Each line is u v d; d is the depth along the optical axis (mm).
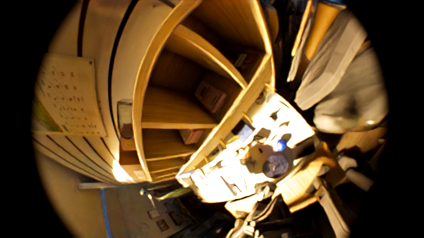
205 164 606
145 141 156
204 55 79
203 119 173
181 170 330
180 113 142
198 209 1322
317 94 80
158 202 1169
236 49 159
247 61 137
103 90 62
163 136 209
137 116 63
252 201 312
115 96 103
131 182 460
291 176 201
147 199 1028
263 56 112
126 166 113
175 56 148
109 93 87
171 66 165
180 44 60
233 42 147
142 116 81
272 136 349
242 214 289
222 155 569
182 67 185
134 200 712
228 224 943
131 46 58
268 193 161
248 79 147
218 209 1012
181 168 329
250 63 137
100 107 71
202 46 55
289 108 278
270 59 114
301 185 126
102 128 94
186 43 53
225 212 884
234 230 110
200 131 221
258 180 356
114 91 93
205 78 239
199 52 73
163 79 178
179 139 239
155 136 189
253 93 183
